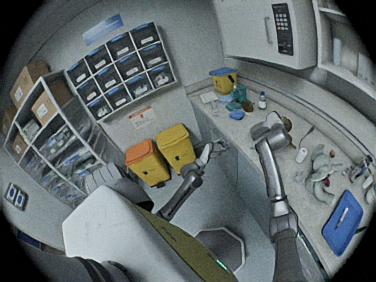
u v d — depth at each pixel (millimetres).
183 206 1431
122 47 934
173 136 1436
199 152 1988
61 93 757
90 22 632
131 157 1386
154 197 1621
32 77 419
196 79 1408
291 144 609
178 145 1427
